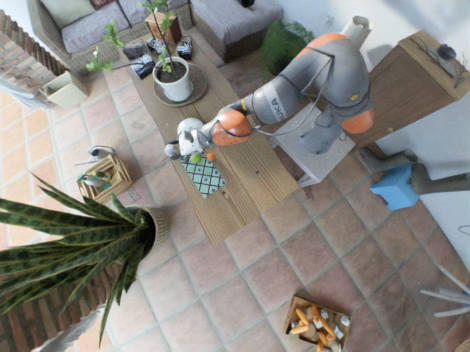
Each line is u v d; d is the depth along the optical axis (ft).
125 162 5.075
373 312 3.847
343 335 3.675
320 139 3.018
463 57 2.390
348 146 3.464
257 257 4.298
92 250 2.229
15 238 4.365
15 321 1.609
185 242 4.414
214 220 2.916
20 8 4.877
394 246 4.320
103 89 5.972
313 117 3.676
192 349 3.662
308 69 1.413
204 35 6.440
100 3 5.285
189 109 3.601
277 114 1.568
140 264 4.240
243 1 4.958
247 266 4.238
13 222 1.755
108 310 1.703
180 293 4.045
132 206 3.660
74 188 4.848
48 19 4.747
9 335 1.487
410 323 3.709
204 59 4.047
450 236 4.240
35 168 5.047
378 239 4.388
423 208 4.619
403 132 4.316
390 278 4.078
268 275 4.166
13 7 4.711
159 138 5.335
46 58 5.048
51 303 2.170
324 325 3.448
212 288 4.082
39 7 4.404
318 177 3.265
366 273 4.134
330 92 1.342
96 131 5.435
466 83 2.320
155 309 3.926
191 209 4.673
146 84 3.823
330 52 1.254
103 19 5.195
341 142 3.492
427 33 2.674
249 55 6.411
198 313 3.909
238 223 2.900
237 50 5.935
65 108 5.745
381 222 4.527
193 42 4.240
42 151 5.230
